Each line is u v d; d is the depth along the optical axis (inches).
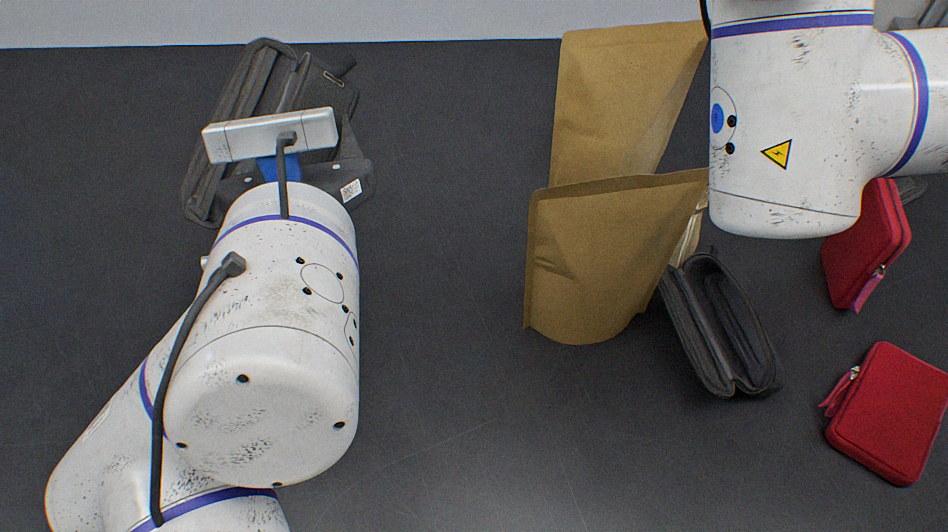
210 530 15.66
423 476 34.43
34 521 32.89
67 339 38.09
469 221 43.05
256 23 50.09
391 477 34.37
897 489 34.57
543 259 33.34
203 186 28.76
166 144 45.98
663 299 37.43
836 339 39.09
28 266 40.59
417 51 51.48
